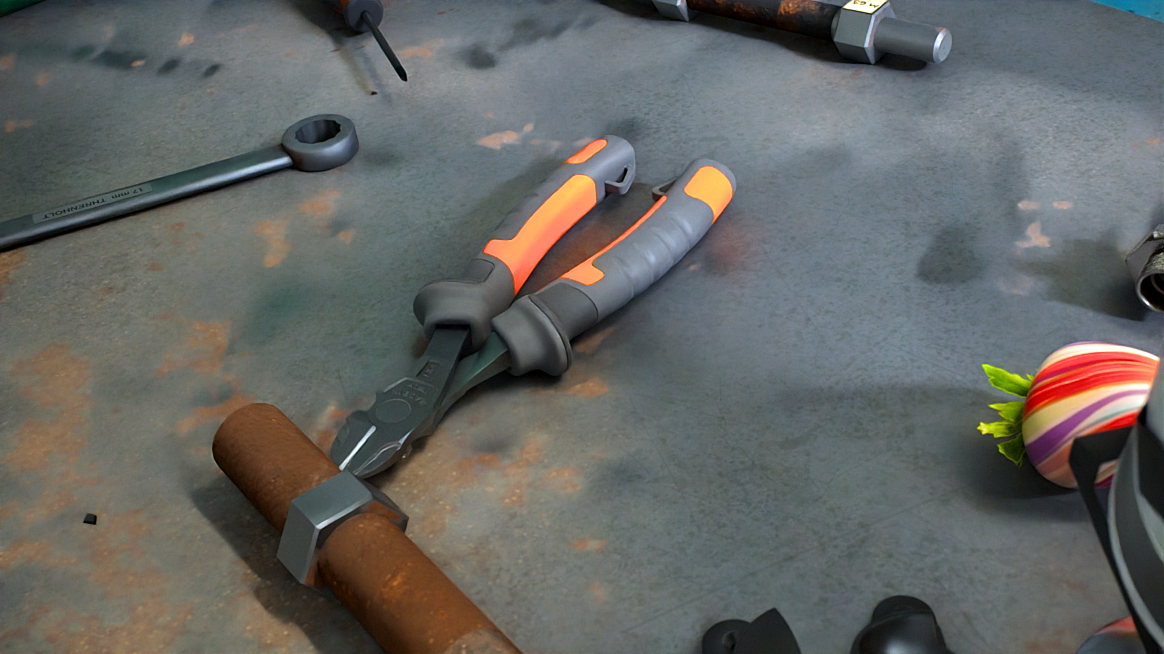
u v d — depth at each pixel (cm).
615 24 71.8
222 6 78.3
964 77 64.1
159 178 64.5
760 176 60.4
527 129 65.4
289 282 58.7
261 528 48.4
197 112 70.1
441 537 47.1
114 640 45.6
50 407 54.6
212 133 68.4
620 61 69.0
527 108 66.8
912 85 64.1
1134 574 28.8
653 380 51.6
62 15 79.6
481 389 52.3
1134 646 39.6
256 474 46.7
